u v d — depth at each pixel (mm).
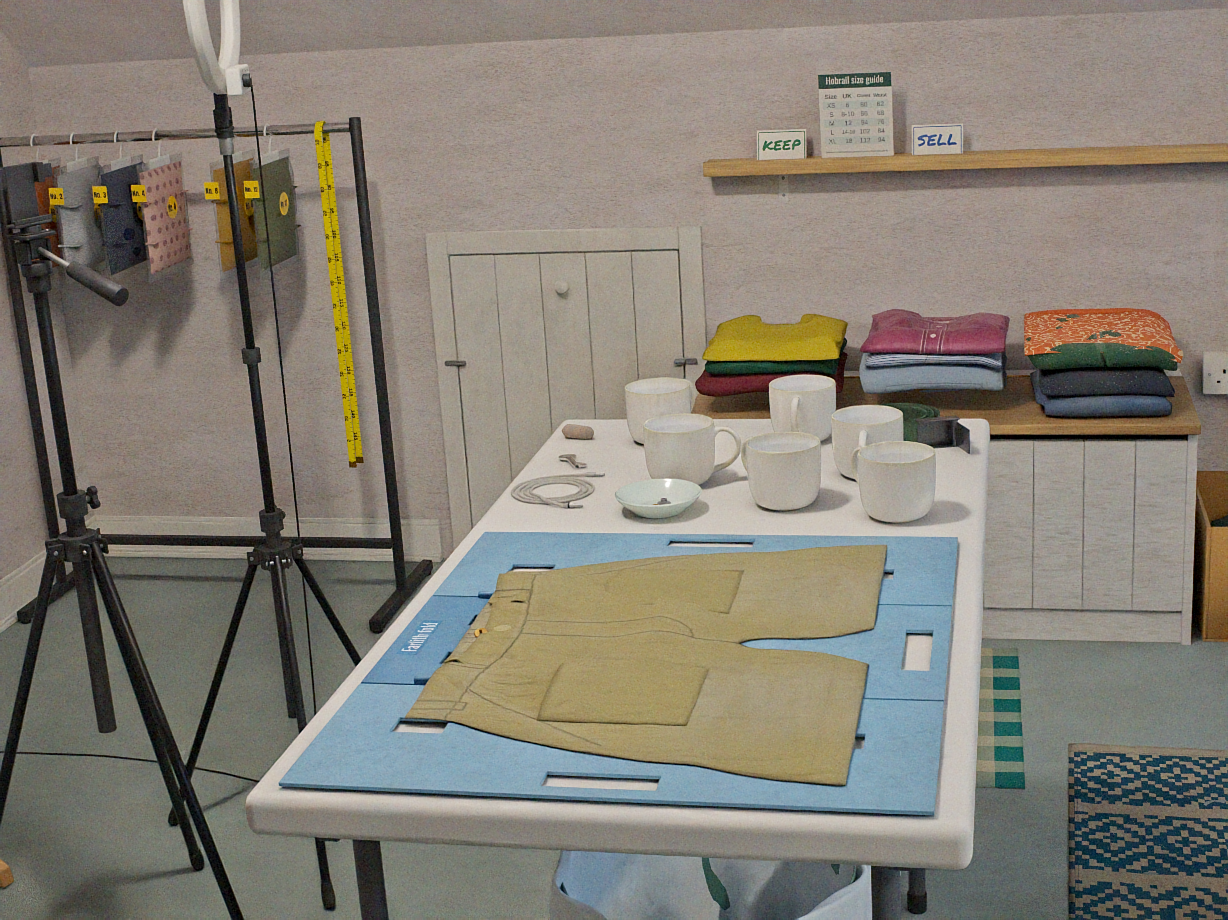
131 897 2862
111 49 4083
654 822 1475
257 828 1557
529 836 1502
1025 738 3208
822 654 1745
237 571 4318
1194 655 3504
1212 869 2735
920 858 1433
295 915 2780
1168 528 3495
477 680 1715
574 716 1637
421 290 4130
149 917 2800
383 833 1531
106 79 4140
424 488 4274
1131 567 3533
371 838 1537
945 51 3734
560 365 4100
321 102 4049
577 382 4103
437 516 4289
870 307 3925
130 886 2896
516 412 4156
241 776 3248
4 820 3144
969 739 1575
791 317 3968
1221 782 2999
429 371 4184
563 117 3943
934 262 3867
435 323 4133
